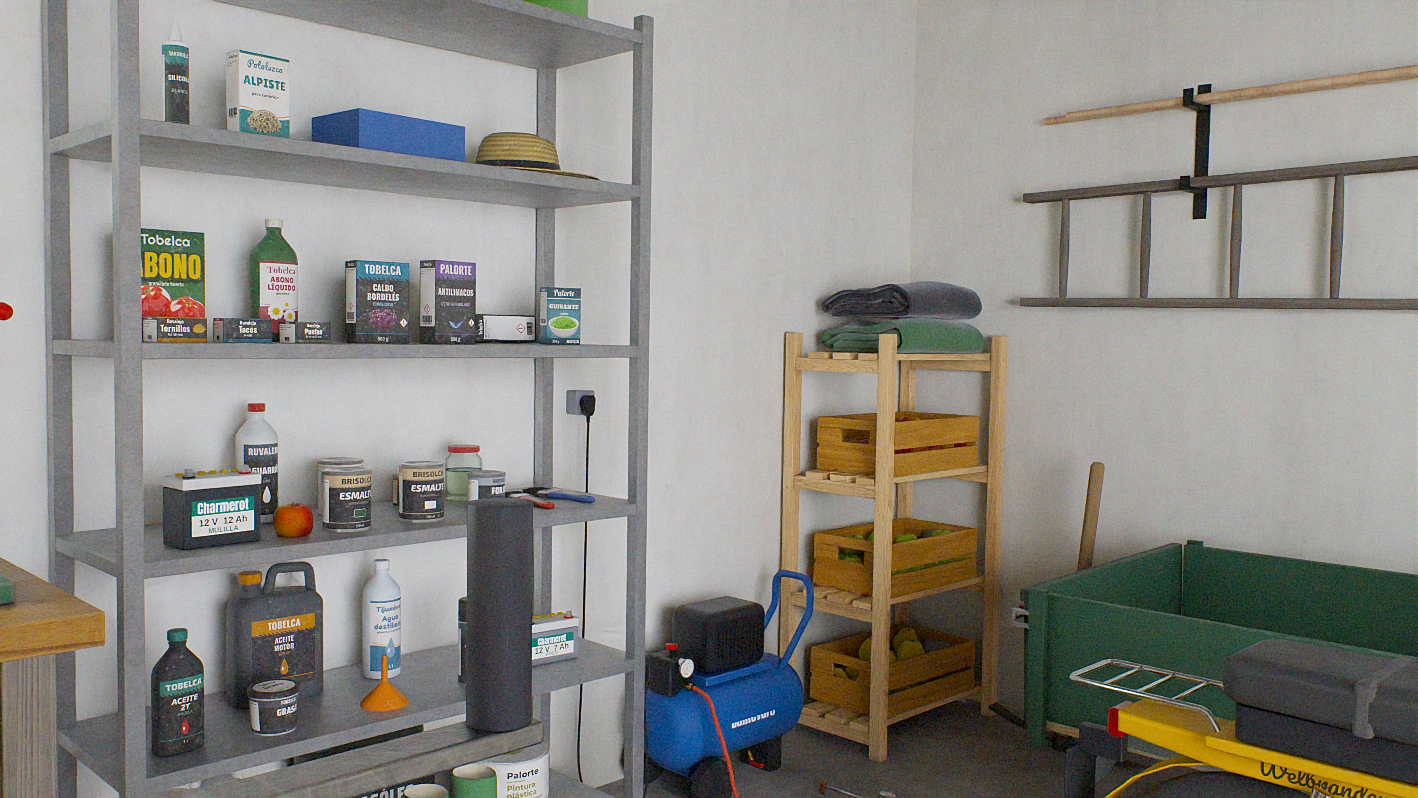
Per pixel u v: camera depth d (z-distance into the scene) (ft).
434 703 8.133
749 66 11.881
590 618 10.758
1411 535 10.310
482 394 9.805
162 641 8.058
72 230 7.532
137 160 6.491
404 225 9.212
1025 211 12.895
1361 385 10.561
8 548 7.363
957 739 12.370
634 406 9.229
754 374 12.161
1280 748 5.921
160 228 7.914
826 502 13.104
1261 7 11.084
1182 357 11.705
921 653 12.659
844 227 13.087
